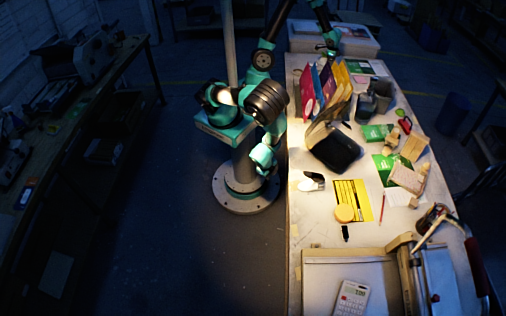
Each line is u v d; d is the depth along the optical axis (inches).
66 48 53.28
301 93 57.59
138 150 91.46
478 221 53.40
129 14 139.34
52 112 56.53
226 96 36.34
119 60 72.13
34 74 61.68
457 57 143.60
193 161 87.08
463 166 80.13
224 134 49.50
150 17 137.76
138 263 63.15
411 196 39.10
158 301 56.37
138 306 55.12
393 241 30.15
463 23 180.69
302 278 30.42
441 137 90.79
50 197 67.34
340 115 52.94
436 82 118.93
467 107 83.24
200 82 119.44
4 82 50.15
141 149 91.74
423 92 112.00
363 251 32.11
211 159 87.41
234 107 48.58
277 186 77.09
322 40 70.06
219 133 50.29
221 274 61.56
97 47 60.14
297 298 30.04
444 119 88.18
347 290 27.97
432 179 41.07
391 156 45.21
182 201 76.60
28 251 54.12
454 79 122.34
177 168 85.25
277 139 38.35
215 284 59.77
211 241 67.83
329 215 38.02
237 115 50.15
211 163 86.25
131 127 84.69
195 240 68.06
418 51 144.21
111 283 58.75
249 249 66.05
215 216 73.01
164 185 80.70
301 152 46.73
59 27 68.89
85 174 73.47
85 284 57.78
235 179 74.84
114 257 63.95
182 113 104.50
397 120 51.98
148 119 103.11
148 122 101.82
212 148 90.77
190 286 59.35
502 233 49.50
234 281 60.26
